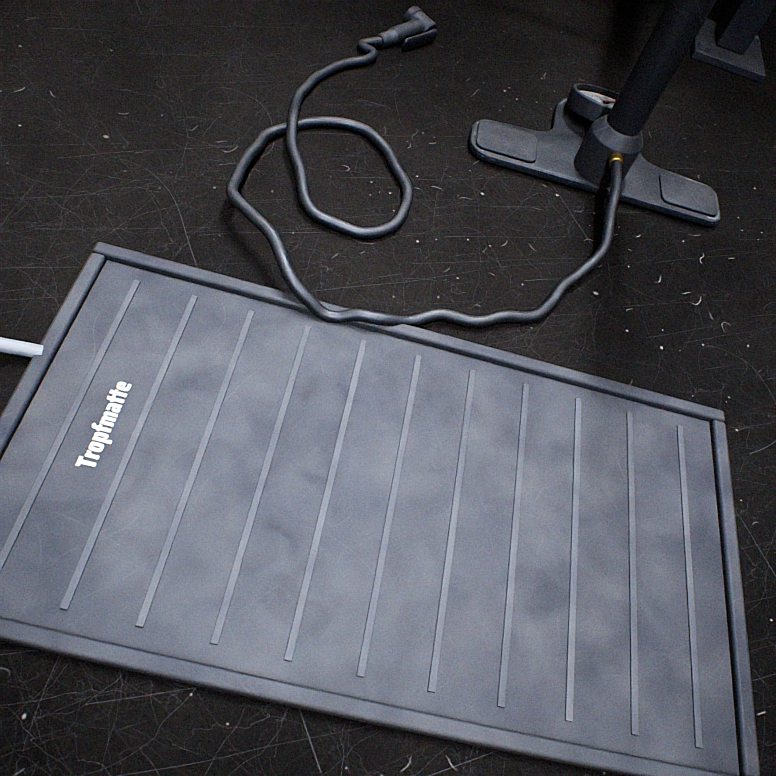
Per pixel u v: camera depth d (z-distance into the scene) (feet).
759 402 2.170
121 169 2.095
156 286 1.891
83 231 1.946
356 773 1.403
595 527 1.802
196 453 1.666
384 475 1.748
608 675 1.608
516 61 2.859
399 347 1.962
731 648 1.701
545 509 1.797
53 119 2.141
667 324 2.258
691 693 1.628
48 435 1.613
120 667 1.390
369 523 1.674
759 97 3.153
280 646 1.487
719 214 2.557
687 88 3.050
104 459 1.613
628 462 1.924
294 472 1.700
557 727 1.523
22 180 1.993
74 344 1.748
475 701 1.515
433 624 1.582
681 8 2.024
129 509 1.566
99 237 1.948
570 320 2.173
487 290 2.162
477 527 1.730
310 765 1.392
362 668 1.496
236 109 2.341
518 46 2.923
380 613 1.569
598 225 2.435
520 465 1.844
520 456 1.858
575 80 2.882
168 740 1.360
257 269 2.010
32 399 1.652
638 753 1.531
